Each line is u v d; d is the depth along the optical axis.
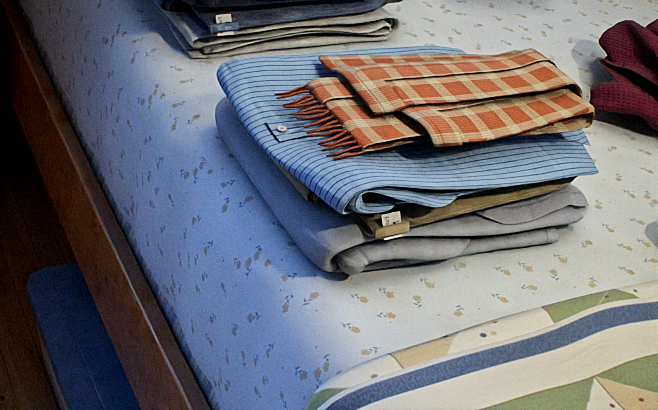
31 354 1.736
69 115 1.653
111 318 1.456
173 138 1.244
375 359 0.941
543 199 1.134
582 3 1.694
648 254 1.153
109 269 1.429
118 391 1.496
